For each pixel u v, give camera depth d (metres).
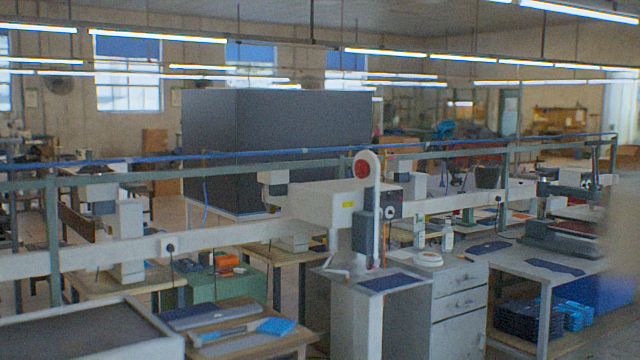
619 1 13.573
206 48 17.319
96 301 2.533
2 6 14.073
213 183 4.579
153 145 16.262
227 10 15.732
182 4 14.772
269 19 17.497
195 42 16.966
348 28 19.586
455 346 3.422
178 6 15.116
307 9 15.385
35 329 2.253
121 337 2.188
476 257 3.548
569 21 17.180
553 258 3.728
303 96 4.507
